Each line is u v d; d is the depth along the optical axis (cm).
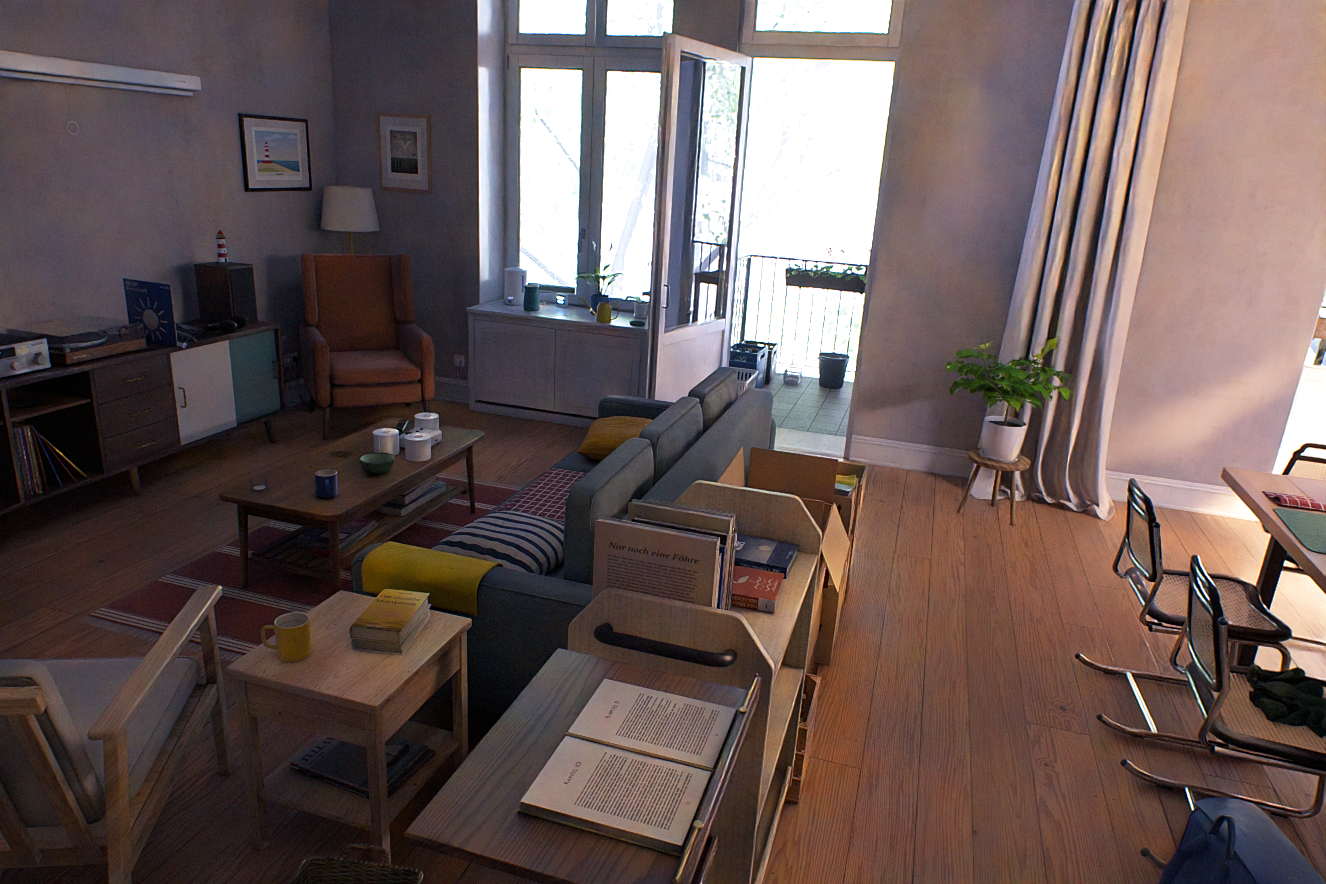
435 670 229.2
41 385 415.4
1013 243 504.2
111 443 420.9
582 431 592.7
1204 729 226.1
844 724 297.1
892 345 540.3
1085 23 448.9
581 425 601.3
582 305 631.6
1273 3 438.6
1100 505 500.4
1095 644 359.0
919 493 516.6
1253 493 318.4
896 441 555.5
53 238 428.6
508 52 595.6
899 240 521.9
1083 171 479.5
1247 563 447.1
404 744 242.3
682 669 164.5
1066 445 510.5
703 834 110.9
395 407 620.2
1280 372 483.1
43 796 181.4
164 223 488.3
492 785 119.7
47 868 220.2
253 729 219.4
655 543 160.8
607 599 165.0
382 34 580.4
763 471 313.2
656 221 473.1
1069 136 462.2
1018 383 469.2
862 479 368.2
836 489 340.3
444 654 232.7
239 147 531.4
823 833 247.8
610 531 162.9
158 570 371.6
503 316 593.9
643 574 163.4
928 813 258.1
